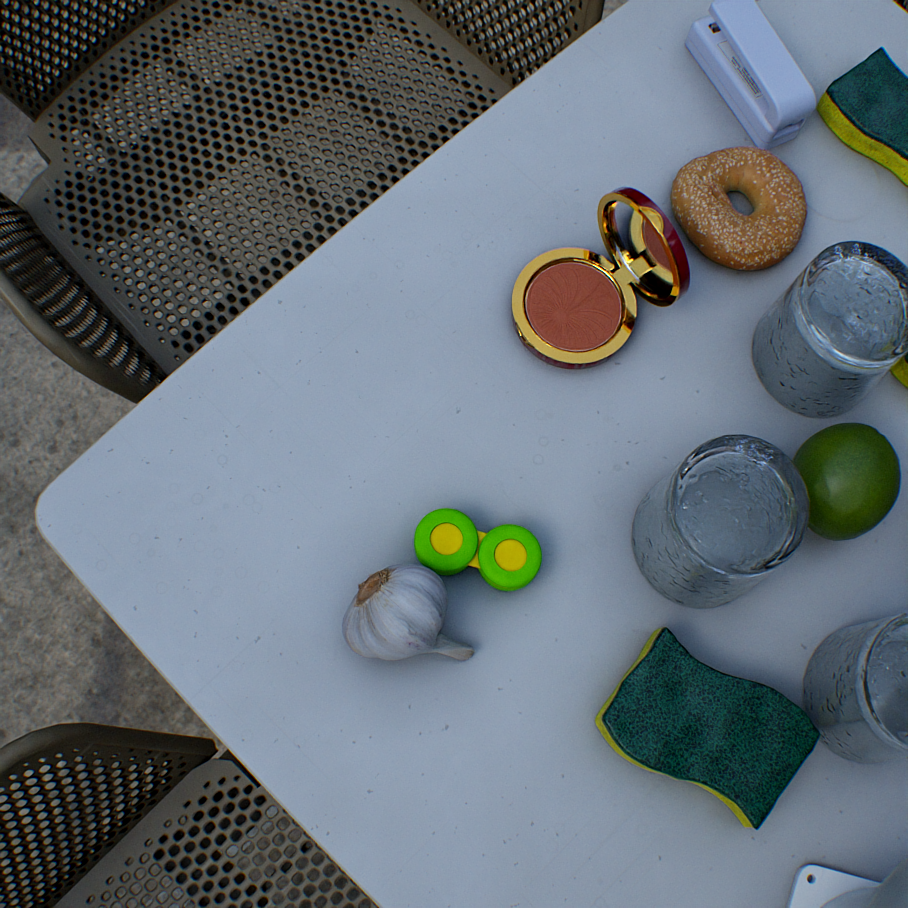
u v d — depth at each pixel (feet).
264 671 1.950
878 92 2.286
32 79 3.217
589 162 2.279
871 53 2.417
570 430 2.110
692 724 1.885
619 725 1.872
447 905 1.854
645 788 1.931
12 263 2.722
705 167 2.206
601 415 2.122
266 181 3.297
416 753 1.926
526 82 2.327
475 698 1.959
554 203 2.246
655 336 2.175
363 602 1.857
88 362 2.490
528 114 2.304
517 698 1.964
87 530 2.001
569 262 2.180
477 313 2.167
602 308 2.152
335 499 2.046
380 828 1.886
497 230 2.220
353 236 2.199
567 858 1.889
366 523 2.037
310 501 2.042
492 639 1.991
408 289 2.173
